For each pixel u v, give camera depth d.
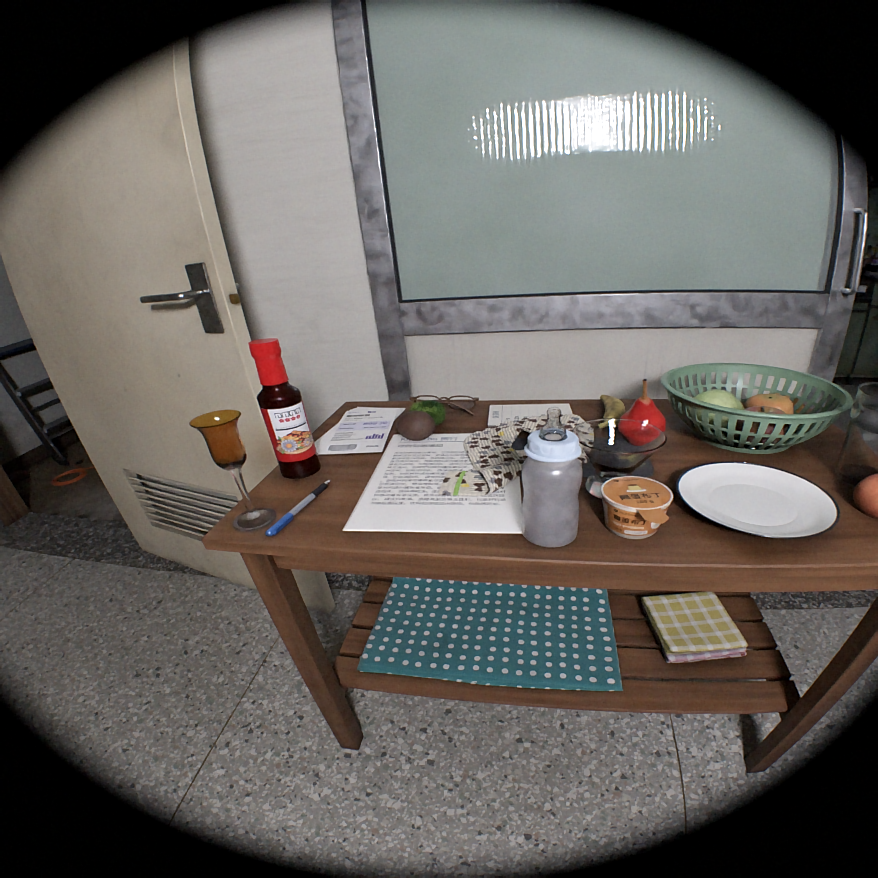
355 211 0.926
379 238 0.904
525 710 0.952
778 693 0.700
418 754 0.872
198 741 0.906
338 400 1.176
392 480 0.653
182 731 0.929
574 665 0.812
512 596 0.992
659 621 0.848
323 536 0.539
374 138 0.804
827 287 0.808
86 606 1.325
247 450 1.006
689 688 0.742
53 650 1.148
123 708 0.980
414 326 0.991
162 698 1.013
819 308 0.825
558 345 0.972
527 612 0.947
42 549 1.625
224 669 1.099
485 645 0.876
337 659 0.870
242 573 1.333
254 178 0.917
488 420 0.826
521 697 0.764
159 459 1.186
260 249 1.000
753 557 0.444
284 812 0.756
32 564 1.535
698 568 0.445
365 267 0.986
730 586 0.495
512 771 0.822
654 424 0.643
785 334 0.875
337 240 0.964
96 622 1.260
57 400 2.444
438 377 1.058
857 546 0.436
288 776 0.832
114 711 0.970
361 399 1.164
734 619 0.878
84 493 2.042
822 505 0.490
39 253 0.962
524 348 0.988
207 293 0.808
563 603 0.962
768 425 0.615
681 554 0.461
